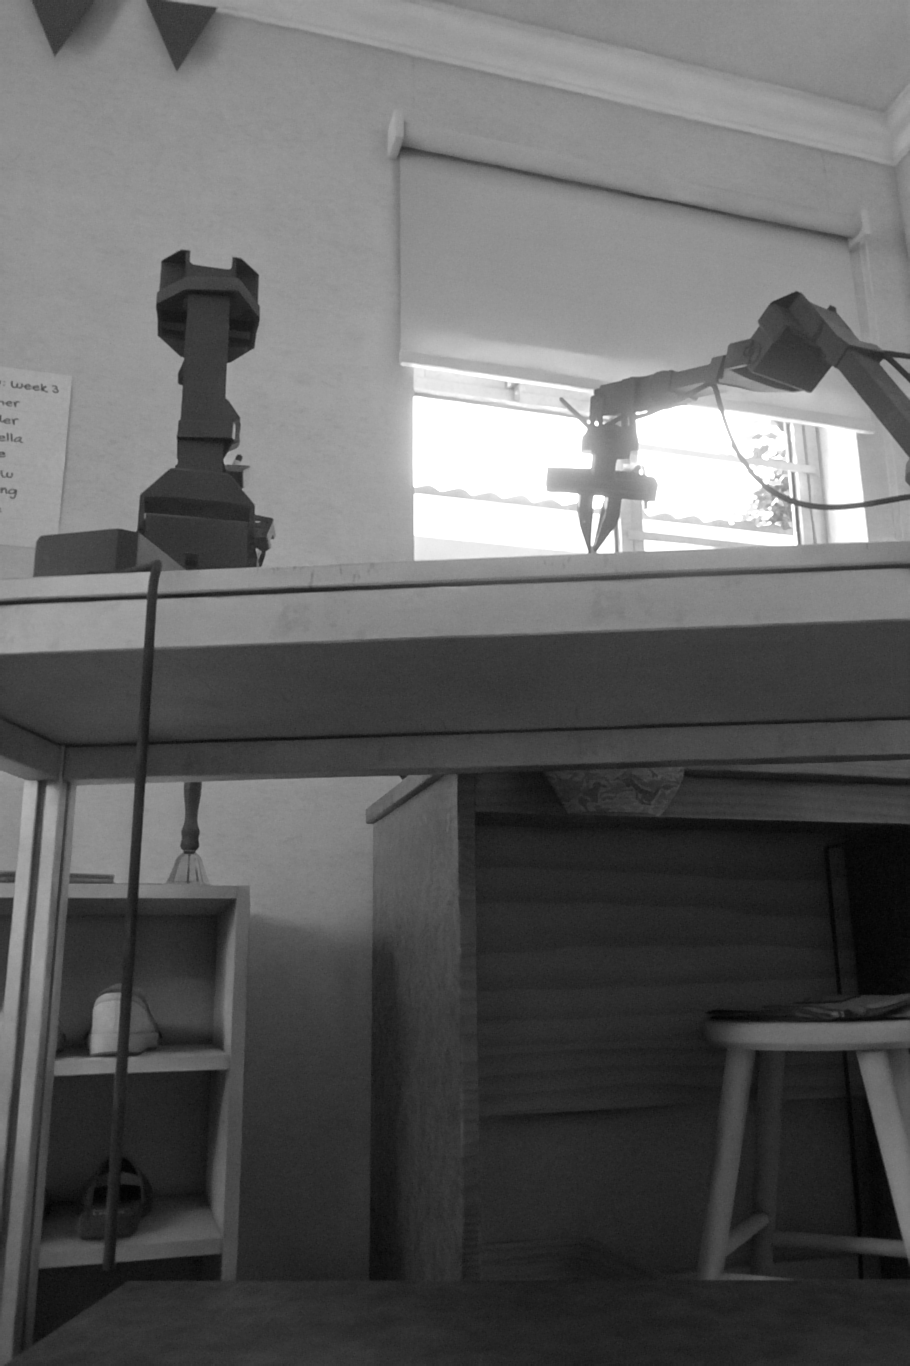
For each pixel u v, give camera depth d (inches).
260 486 71.40
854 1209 70.74
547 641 28.64
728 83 90.02
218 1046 56.52
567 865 67.36
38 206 71.83
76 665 29.98
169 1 77.78
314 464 72.90
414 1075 52.27
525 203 82.81
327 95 80.65
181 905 55.12
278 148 78.28
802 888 71.68
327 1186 61.97
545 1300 35.69
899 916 67.59
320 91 80.56
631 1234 66.22
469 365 77.13
